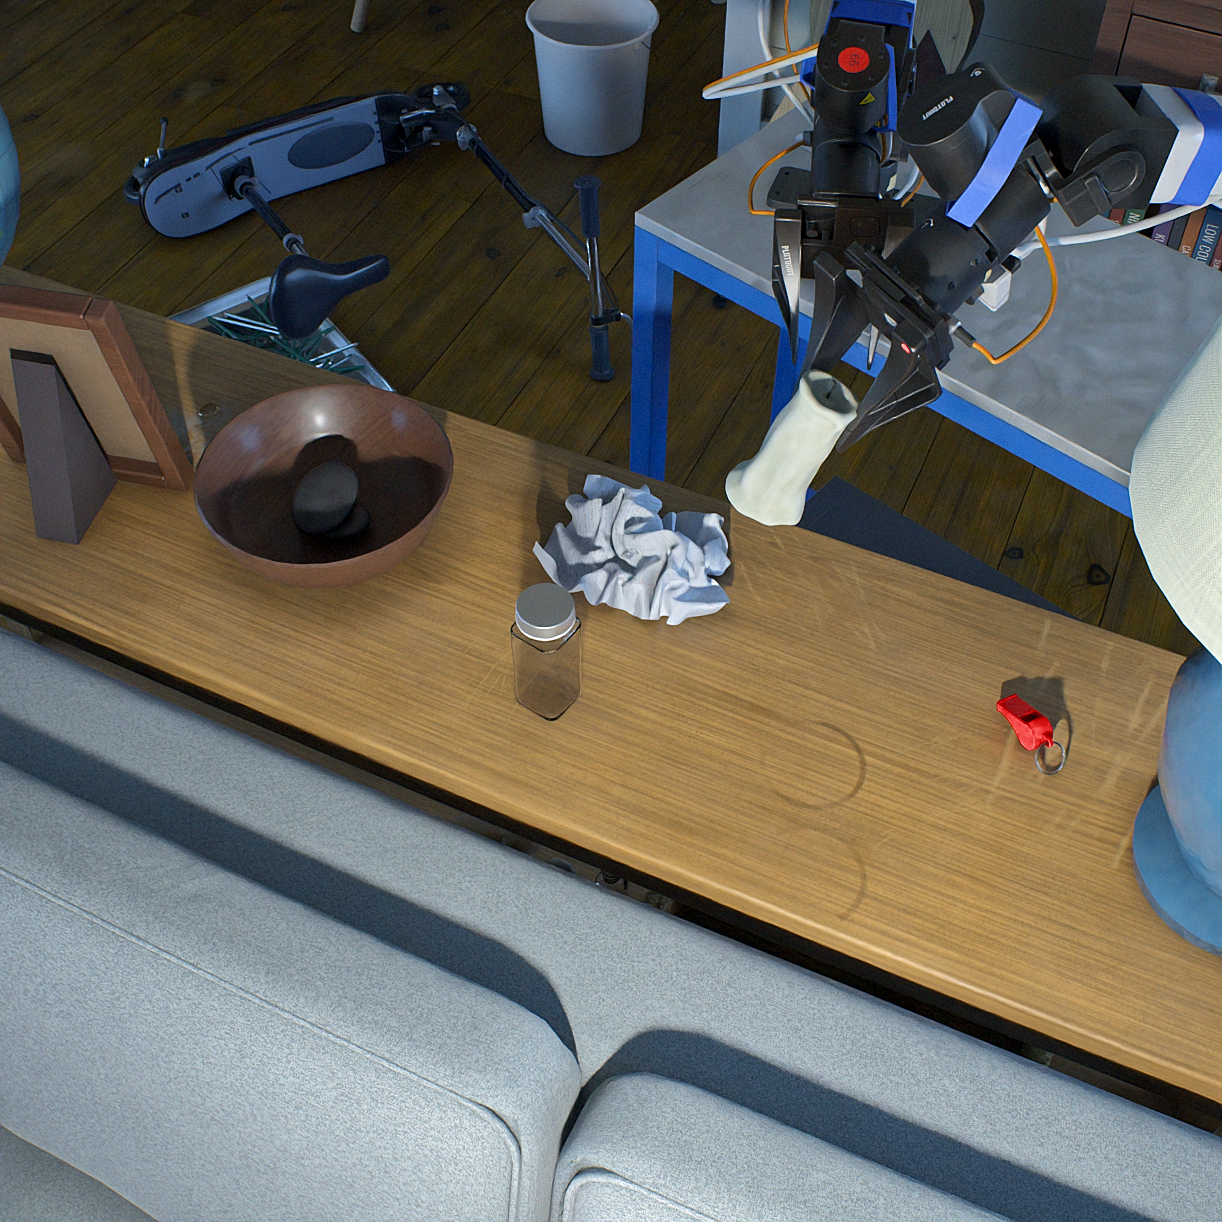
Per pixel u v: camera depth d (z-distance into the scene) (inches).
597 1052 36.97
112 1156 43.26
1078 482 52.07
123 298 108.23
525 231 114.20
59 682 44.71
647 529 47.39
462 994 36.33
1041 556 91.38
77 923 37.93
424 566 48.53
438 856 40.76
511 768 43.16
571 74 115.66
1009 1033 41.58
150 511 50.13
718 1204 32.58
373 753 44.03
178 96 127.85
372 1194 37.06
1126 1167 34.93
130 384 45.56
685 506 50.52
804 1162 33.47
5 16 138.19
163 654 45.93
